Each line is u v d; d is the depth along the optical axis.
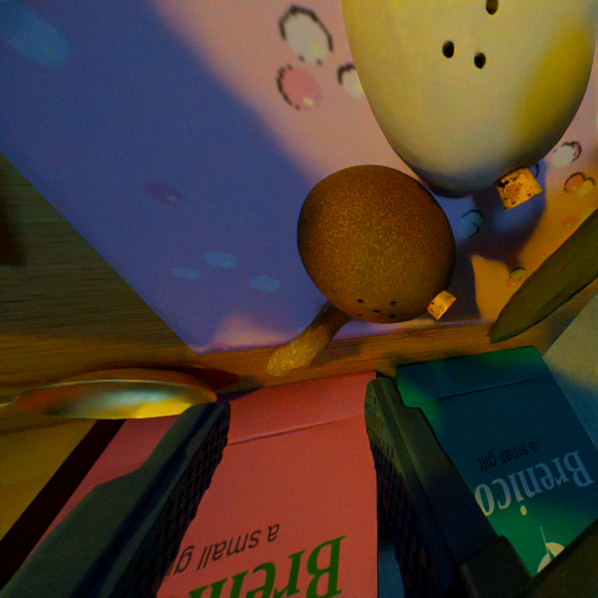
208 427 0.063
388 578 0.224
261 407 0.187
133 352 0.141
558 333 0.290
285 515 0.146
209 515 0.141
